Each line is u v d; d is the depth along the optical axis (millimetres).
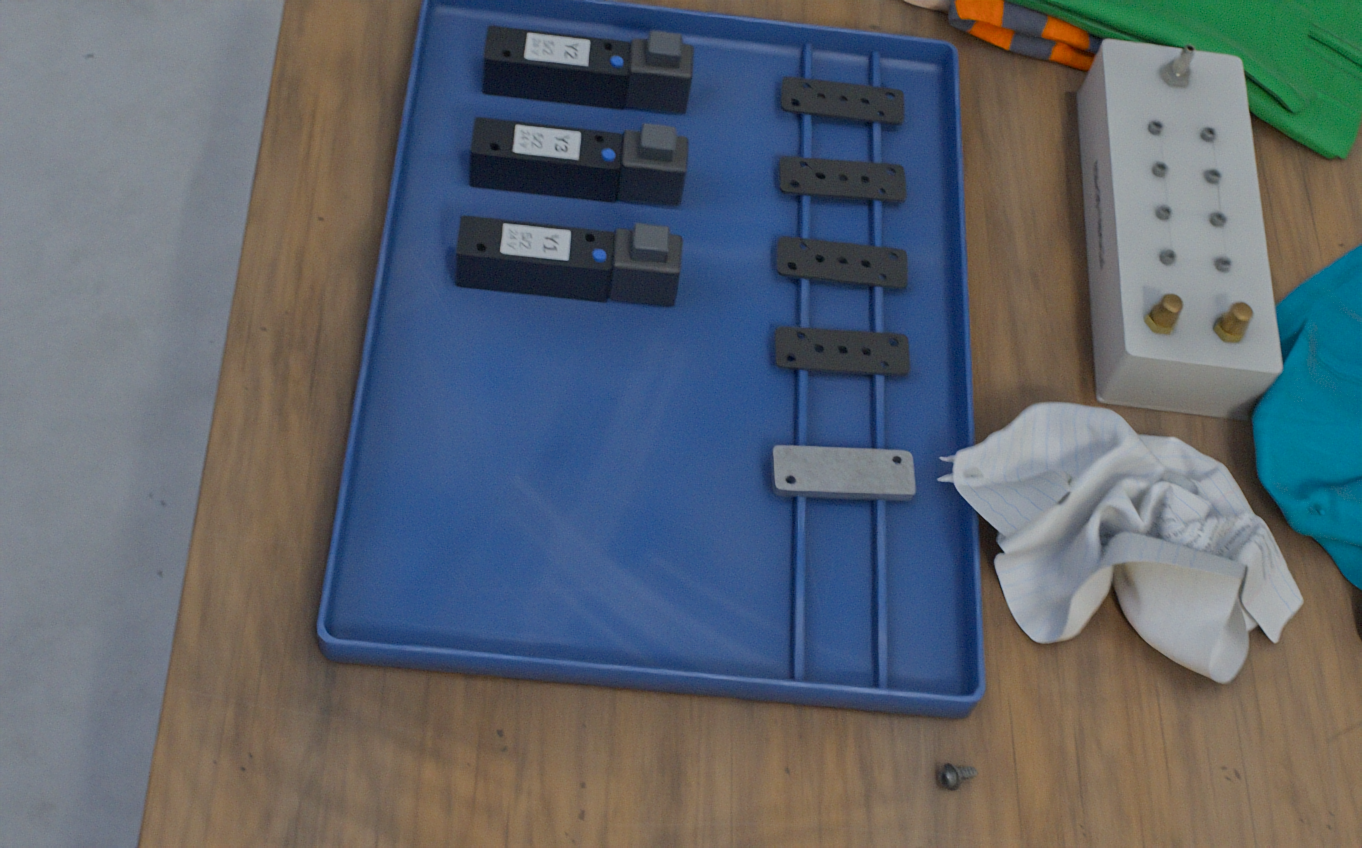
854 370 810
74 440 1764
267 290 811
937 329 838
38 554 1698
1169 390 818
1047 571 781
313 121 864
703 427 796
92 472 1748
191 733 702
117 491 1741
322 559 746
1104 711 752
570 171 835
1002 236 876
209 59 2030
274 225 830
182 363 1823
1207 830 730
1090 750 742
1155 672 764
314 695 715
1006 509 750
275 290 812
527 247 803
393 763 705
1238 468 822
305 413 781
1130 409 832
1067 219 887
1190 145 865
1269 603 777
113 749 1610
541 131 838
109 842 1567
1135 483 762
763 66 910
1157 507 764
